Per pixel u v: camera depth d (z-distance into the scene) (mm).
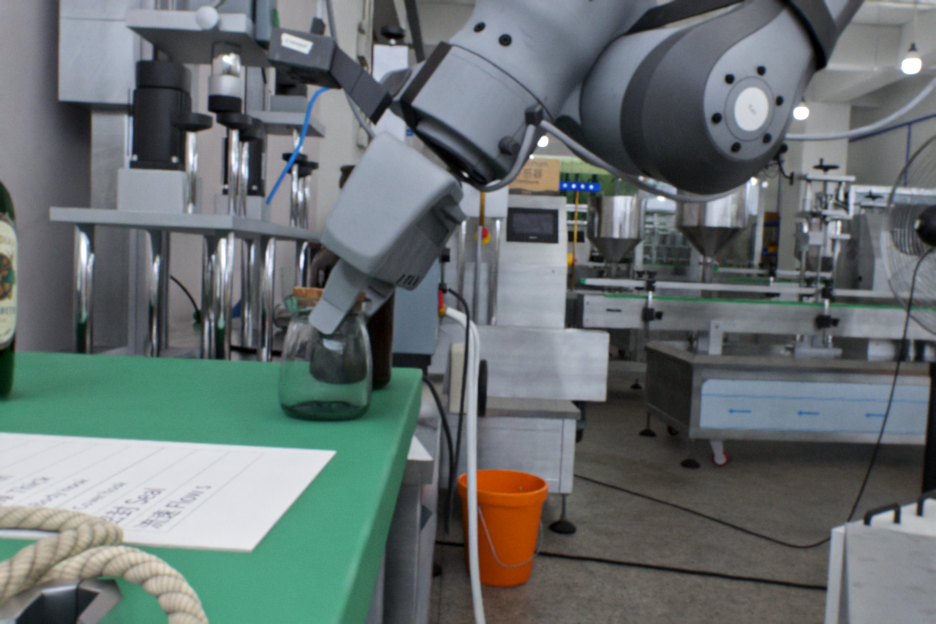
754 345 4296
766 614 2142
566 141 512
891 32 8558
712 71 445
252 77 1929
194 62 1357
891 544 838
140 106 982
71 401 544
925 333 3855
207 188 2372
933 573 761
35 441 426
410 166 441
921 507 1371
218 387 625
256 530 306
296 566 275
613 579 2335
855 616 656
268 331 1134
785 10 464
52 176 1472
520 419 2702
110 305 1466
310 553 288
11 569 204
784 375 3711
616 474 3517
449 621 2017
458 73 492
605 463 3704
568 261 3152
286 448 440
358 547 298
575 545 2604
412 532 898
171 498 340
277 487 363
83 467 381
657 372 4191
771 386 3712
